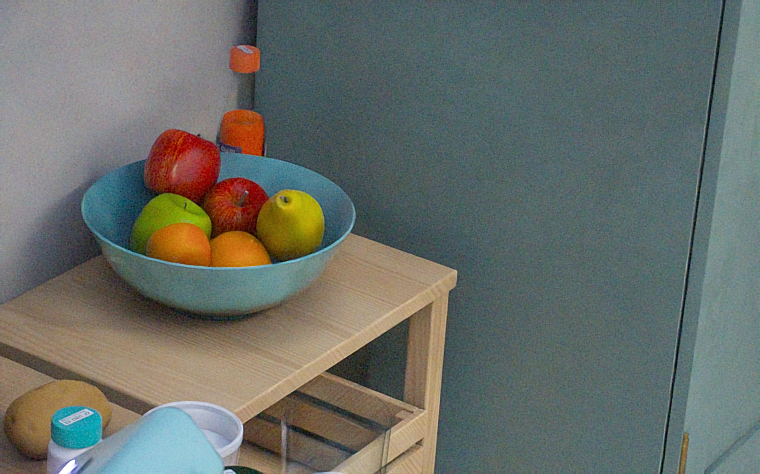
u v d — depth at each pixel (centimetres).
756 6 214.2
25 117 220.8
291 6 241.5
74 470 82.2
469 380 244.7
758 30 216.4
